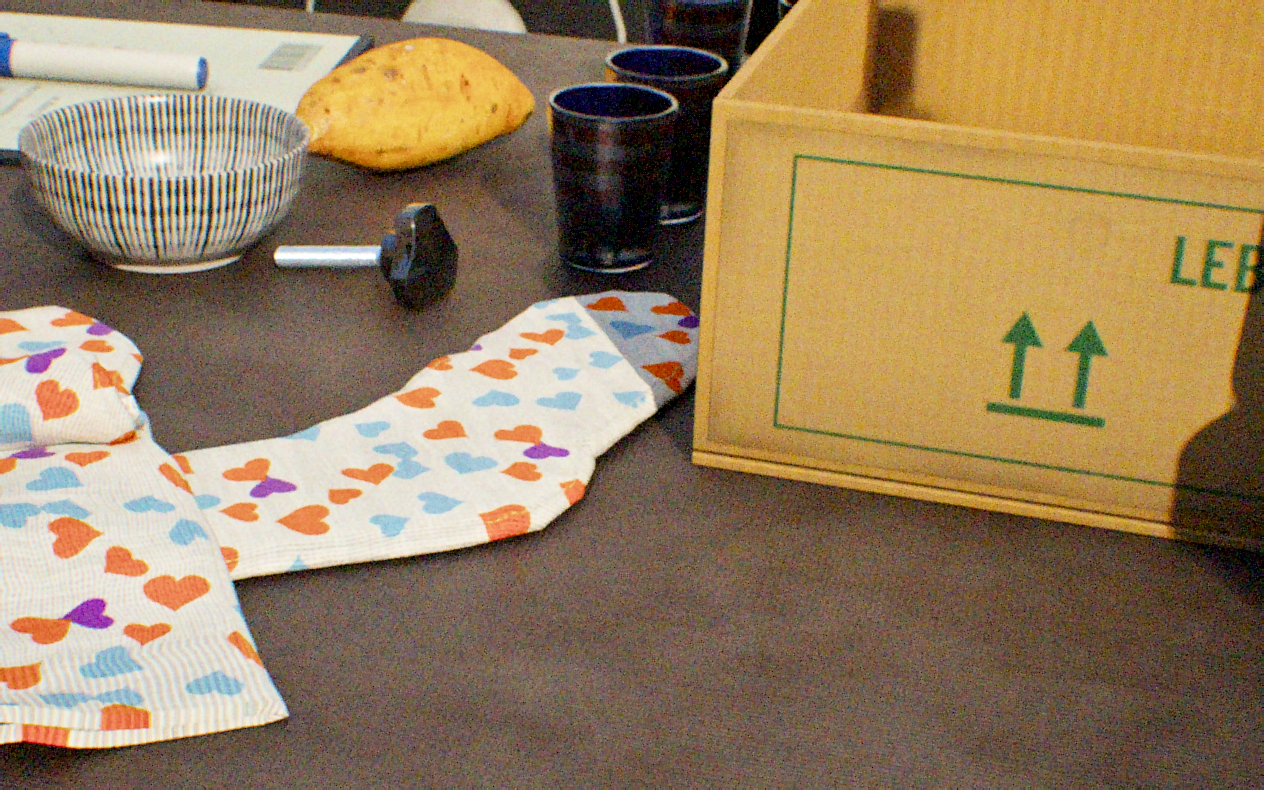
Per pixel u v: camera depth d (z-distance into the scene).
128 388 0.685
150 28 1.081
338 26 1.115
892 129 0.602
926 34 0.888
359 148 0.876
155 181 0.751
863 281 0.621
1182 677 0.556
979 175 0.599
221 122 0.845
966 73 0.890
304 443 0.645
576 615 0.574
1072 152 0.590
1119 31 0.866
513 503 0.614
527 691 0.539
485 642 0.560
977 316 0.615
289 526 0.597
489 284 0.791
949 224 0.607
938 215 0.607
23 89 0.978
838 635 0.570
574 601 0.581
